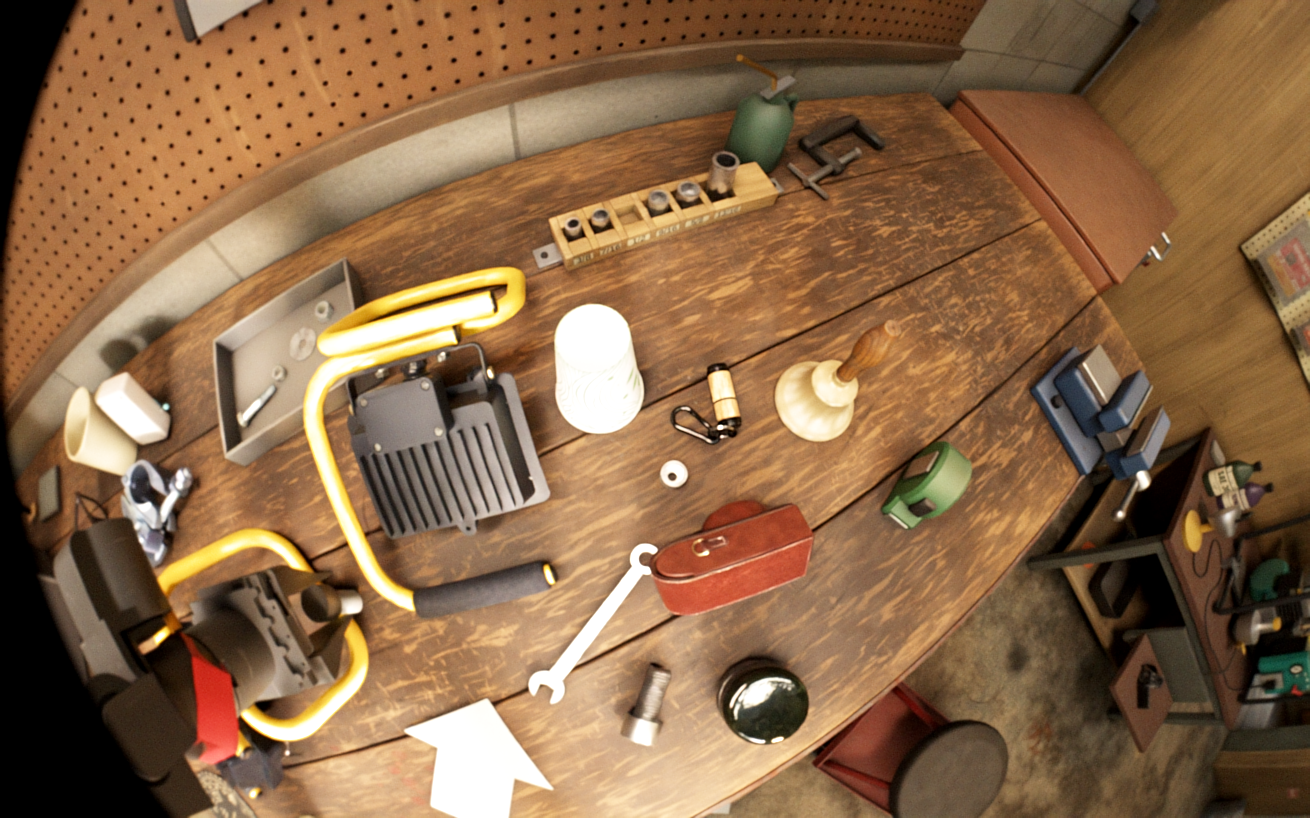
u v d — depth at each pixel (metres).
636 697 0.296
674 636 0.330
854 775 0.793
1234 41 0.686
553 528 0.342
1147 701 0.822
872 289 0.551
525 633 0.295
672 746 0.282
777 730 0.271
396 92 0.306
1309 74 0.522
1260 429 0.990
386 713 0.213
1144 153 1.112
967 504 0.459
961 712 1.112
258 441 0.246
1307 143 0.618
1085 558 1.174
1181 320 1.194
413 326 0.251
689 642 0.330
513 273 0.386
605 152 0.533
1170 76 0.920
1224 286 1.020
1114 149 1.049
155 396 0.205
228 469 0.235
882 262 0.576
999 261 0.656
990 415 0.520
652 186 0.528
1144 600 1.274
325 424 0.302
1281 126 0.675
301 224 0.339
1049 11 0.754
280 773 0.107
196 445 0.222
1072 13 0.794
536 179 0.487
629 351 0.321
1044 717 1.144
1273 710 1.316
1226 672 0.736
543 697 0.273
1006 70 0.921
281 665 0.125
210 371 0.258
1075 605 1.387
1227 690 0.705
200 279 0.257
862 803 0.908
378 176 0.377
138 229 0.143
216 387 0.235
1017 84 1.013
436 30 0.284
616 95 0.504
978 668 1.197
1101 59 1.087
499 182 0.471
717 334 0.466
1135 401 0.475
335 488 0.233
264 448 0.258
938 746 0.710
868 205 0.618
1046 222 0.797
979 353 0.559
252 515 0.232
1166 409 1.327
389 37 0.257
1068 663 1.266
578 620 0.314
